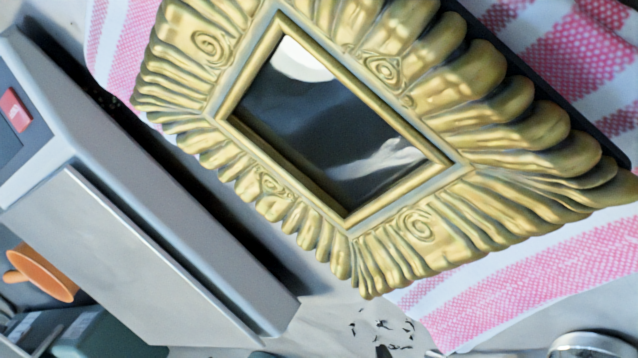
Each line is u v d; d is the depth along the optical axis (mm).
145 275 372
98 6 250
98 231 356
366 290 256
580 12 149
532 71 154
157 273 358
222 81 209
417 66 155
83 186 317
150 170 334
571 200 160
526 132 150
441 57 147
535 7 150
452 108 161
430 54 147
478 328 258
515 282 236
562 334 278
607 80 154
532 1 149
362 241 234
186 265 351
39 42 323
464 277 254
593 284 212
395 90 168
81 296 688
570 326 271
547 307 269
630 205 183
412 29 146
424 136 176
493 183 173
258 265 364
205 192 353
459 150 172
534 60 164
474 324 258
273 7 171
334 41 168
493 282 244
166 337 454
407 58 154
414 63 154
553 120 149
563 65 158
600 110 164
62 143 314
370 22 154
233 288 351
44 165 348
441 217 196
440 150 177
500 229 183
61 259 441
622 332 256
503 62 149
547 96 154
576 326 269
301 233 252
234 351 550
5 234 655
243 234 368
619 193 152
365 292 257
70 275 462
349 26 158
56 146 322
